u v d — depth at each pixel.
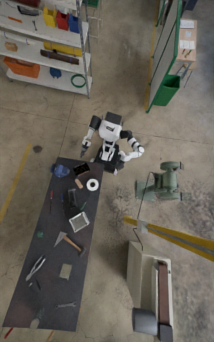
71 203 1.609
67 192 1.831
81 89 3.210
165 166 1.807
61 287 1.549
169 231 1.007
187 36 3.017
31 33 2.327
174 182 1.720
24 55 2.726
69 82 3.237
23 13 2.380
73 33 2.382
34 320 1.342
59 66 2.731
